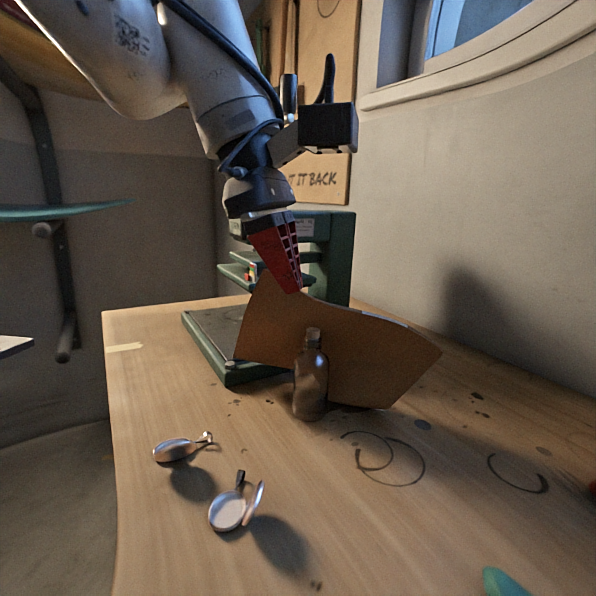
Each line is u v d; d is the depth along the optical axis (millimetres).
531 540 258
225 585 215
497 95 504
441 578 226
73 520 1226
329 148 293
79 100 1383
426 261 654
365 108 725
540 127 461
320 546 240
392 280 736
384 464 320
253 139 307
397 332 363
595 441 366
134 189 1568
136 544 238
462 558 238
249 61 286
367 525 257
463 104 551
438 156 605
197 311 631
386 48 704
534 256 484
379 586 218
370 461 324
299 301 358
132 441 336
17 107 1315
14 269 1412
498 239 529
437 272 635
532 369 503
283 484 294
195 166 1677
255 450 333
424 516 266
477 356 551
